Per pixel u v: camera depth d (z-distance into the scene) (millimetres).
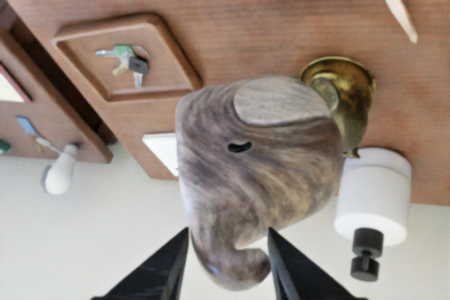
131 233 753
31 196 867
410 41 394
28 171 909
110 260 735
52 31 511
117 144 880
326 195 222
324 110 223
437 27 375
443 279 576
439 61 403
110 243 753
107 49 504
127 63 508
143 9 446
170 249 186
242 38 443
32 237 809
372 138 519
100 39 493
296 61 450
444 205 595
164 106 576
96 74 547
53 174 731
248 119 218
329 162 214
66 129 747
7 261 794
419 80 428
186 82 515
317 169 209
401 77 431
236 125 219
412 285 582
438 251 597
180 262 190
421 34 385
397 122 485
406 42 396
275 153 205
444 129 475
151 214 763
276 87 236
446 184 555
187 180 202
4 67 635
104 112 627
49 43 531
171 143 629
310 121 216
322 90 401
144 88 545
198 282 669
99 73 545
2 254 807
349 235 531
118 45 491
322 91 401
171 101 563
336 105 392
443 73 413
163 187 788
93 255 750
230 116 226
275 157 204
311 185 211
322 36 415
